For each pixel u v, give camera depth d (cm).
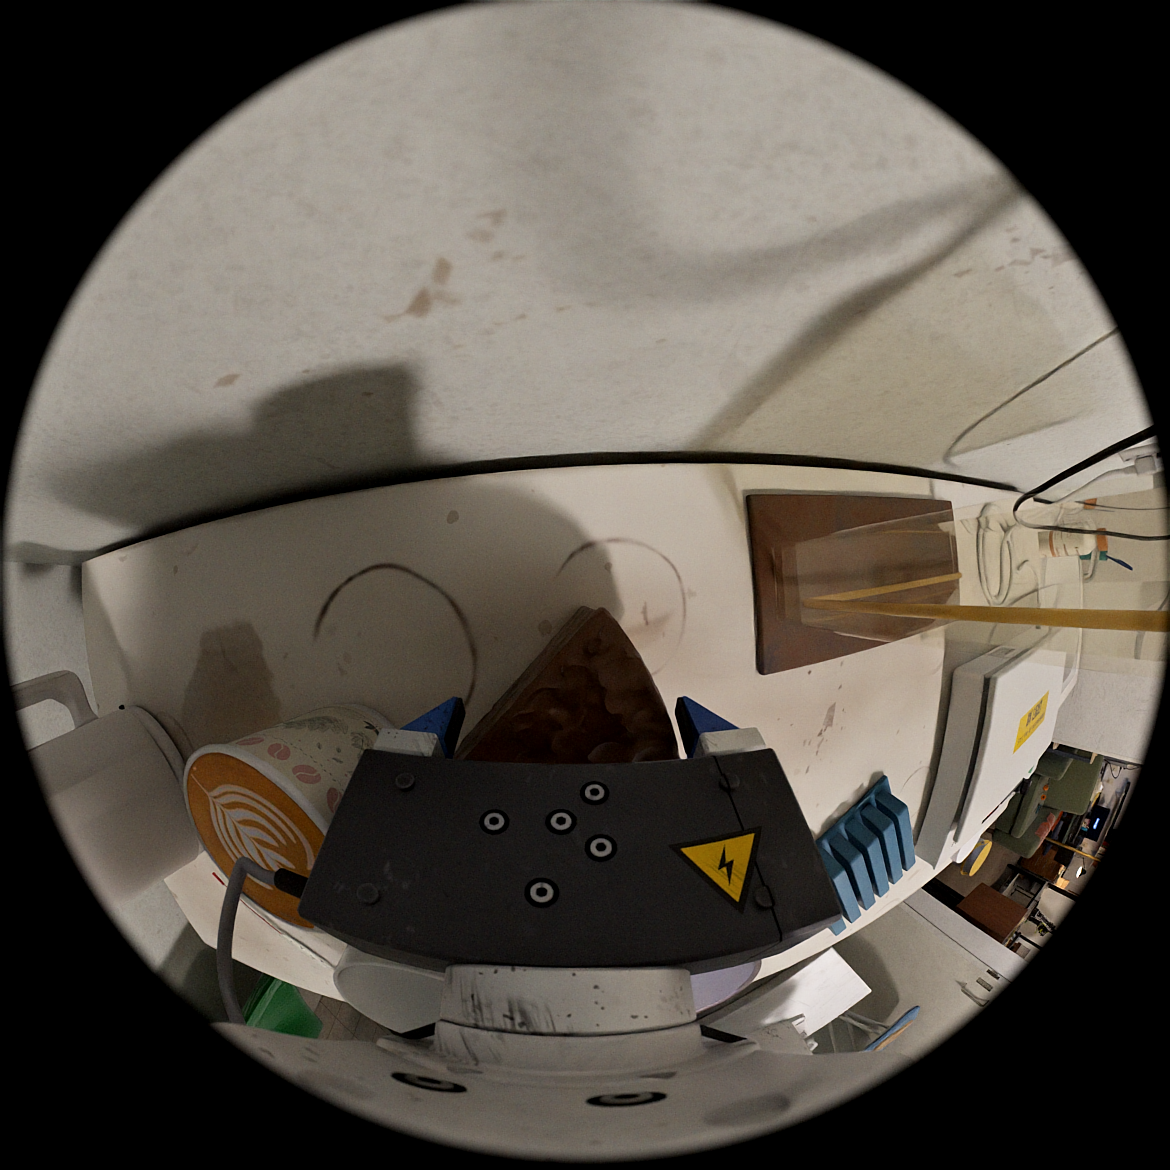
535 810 9.3
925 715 24.0
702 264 7.3
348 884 6.3
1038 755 20.7
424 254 6.2
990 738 18.4
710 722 13.8
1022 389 8.8
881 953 78.8
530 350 11.2
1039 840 80.1
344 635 19.4
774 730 22.1
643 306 9.2
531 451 21.3
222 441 11.4
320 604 19.2
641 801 9.6
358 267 5.9
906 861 19.9
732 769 10.4
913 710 23.7
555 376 13.1
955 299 5.8
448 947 5.4
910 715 23.7
